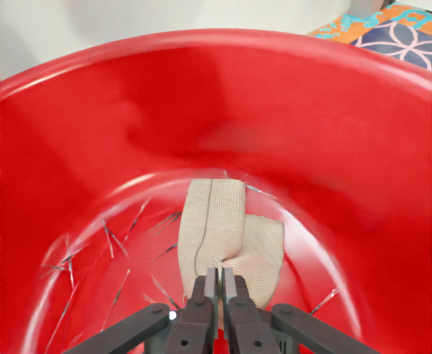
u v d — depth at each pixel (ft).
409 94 0.354
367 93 0.400
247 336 0.229
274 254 0.633
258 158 0.713
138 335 0.258
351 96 0.423
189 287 0.538
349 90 0.419
